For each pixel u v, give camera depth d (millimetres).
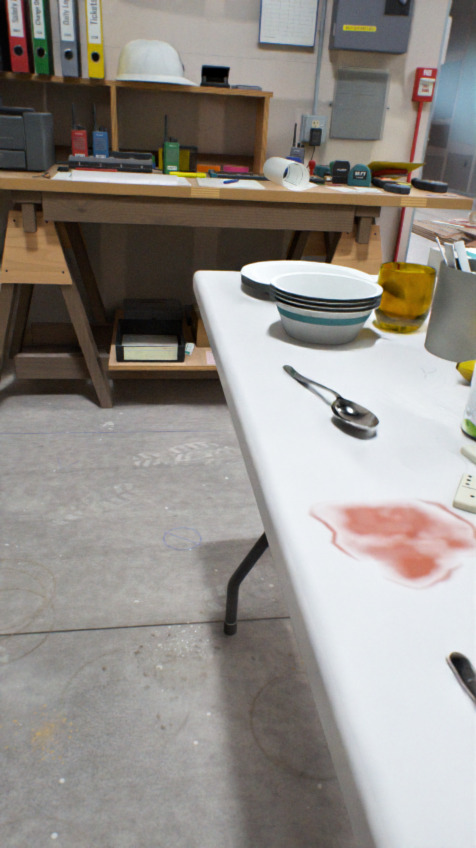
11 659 1249
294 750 1103
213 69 2372
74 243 2561
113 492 1819
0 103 2412
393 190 2144
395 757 281
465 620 363
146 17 2394
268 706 1183
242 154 2654
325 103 2613
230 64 2501
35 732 1107
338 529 438
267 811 1004
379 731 293
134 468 1949
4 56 2186
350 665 328
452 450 557
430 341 796
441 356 782
